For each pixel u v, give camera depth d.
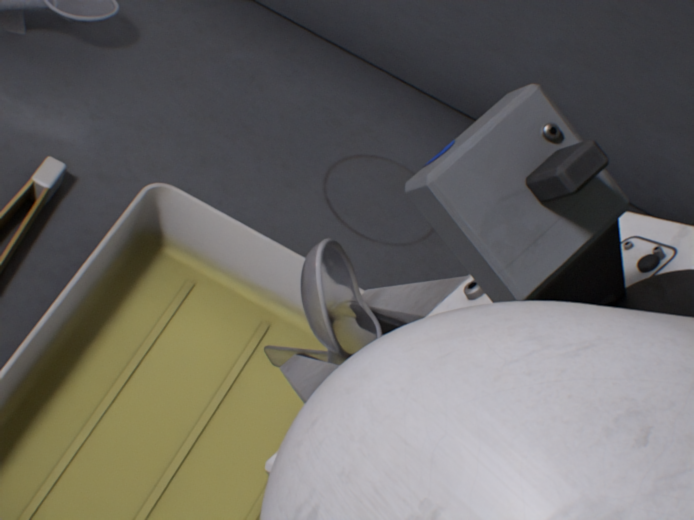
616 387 0.270
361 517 0.274
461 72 1.203
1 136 1.089
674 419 0.266
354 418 0.281
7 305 1.013
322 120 1.180
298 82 1.195
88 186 1.085
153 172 1.108
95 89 1.137
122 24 1.180
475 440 0.268
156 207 1.046
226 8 1.219
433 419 0.272
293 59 1.208
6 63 1.128
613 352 0.275
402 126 1.198
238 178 1.125
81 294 1.003
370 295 0.625
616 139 1.189
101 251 0.993
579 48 1.160
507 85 1.196
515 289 0.439
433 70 1.210
